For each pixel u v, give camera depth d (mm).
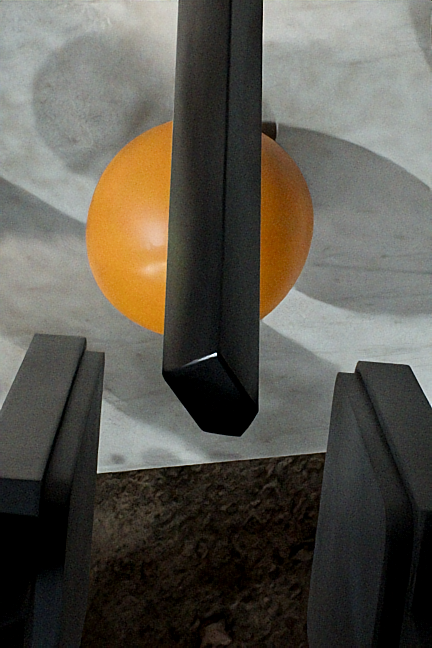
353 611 107
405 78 280
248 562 938
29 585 93
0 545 93
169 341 122
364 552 104
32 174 318
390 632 97
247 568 936
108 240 268
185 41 144
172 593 965
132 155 270
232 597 933
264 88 288
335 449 126
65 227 331
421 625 93
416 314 336
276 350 355
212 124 134
